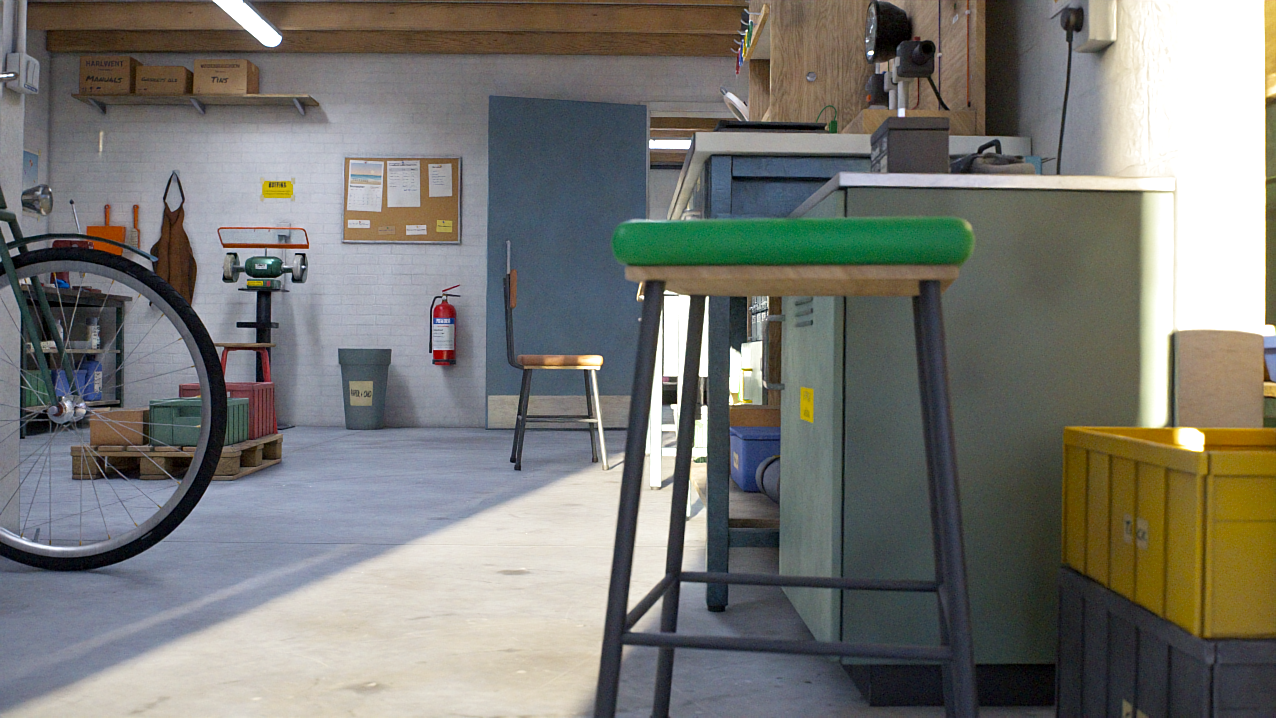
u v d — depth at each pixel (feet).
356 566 8.864
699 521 11.491
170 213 25.522
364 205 25.705
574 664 6.119
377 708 5.309
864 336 5.372
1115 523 4.283
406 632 6.779
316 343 25.735
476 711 5.287
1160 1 5.546
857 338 5.372
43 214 8.482
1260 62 5.364
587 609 7.456
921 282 3.733
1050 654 5.383
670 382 38.150
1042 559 5.383
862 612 5.371
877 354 5.373
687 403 4.826
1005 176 5.365
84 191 25.667
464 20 23.656
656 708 4.958
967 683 3.594
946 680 4.723
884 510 5.373
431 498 13.107
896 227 3.649
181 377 25.694
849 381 5.371
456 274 25.778
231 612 7.227
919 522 5.375
